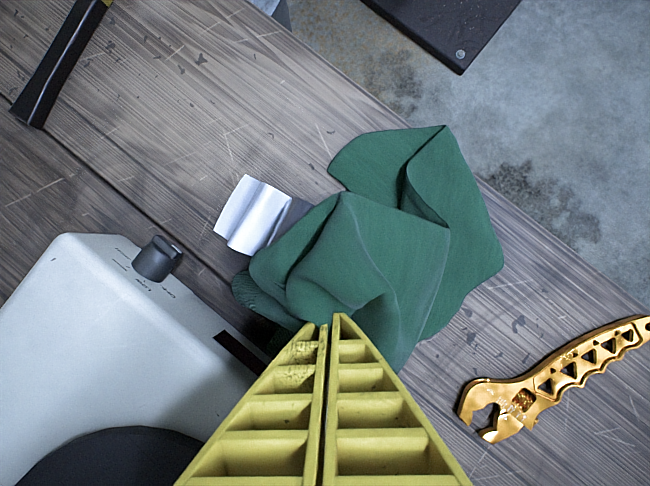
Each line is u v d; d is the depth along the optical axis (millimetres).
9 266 294
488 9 1108
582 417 265
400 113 1167
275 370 134
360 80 1176
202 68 285
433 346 272
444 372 271
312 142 279
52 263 213
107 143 289
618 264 1121
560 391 257
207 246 284
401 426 121
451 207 260
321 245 157
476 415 270
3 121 296
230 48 284
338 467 108
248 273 251
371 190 270
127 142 288
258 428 125
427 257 193
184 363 207
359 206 178
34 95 279
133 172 288
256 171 282
